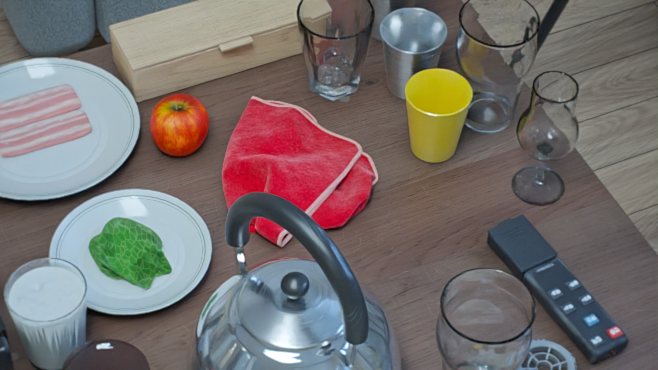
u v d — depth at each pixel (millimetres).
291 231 1380
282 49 1886
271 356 1445
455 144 1779
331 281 1375
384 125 1829
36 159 1774
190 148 1767
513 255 1677
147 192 1728
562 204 1754
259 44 1864
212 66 1856
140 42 1833
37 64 1856
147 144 1801
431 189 1765
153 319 1637
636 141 2278
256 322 1457
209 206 1741
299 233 1375
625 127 2296
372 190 1762
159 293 1648
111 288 1655
